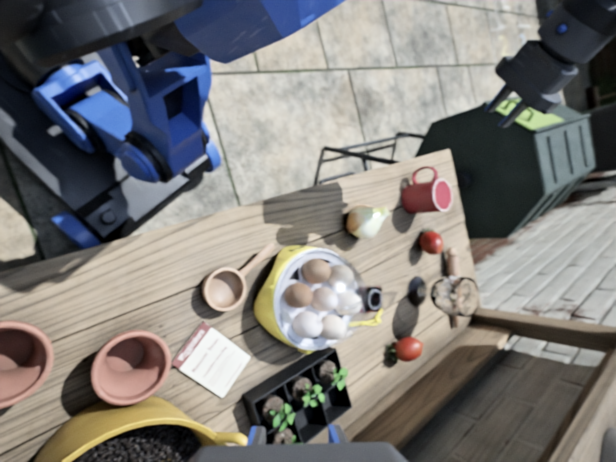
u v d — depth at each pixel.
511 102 1.219
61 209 1.221
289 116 1.784
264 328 0.674
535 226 2.139
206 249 0.616
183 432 0.497
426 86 2.458
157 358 0.510
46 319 0.483
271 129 1.720
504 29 3.161
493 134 1.241
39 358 0.438
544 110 0.557
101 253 0.524
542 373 0.879
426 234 0.918
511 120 0.615
